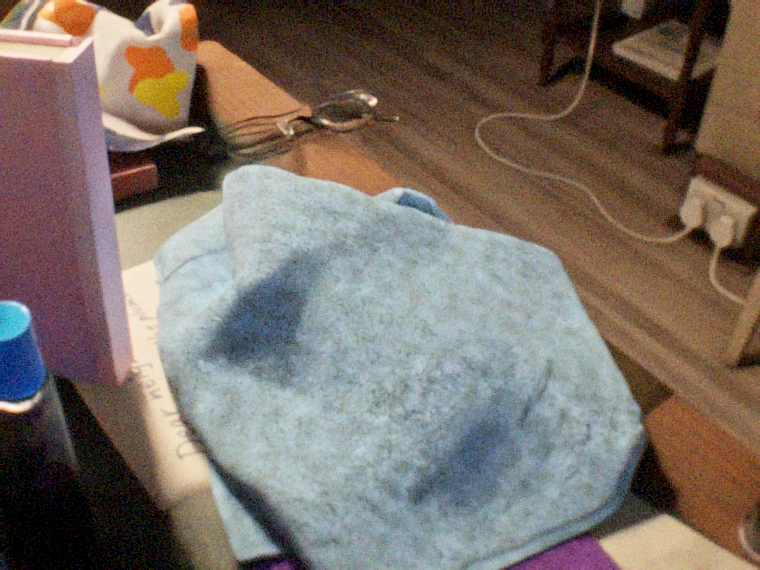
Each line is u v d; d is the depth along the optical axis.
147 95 0.607
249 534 0.329
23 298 0.387
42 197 0.355
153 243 0.509
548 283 0.431
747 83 1.659
